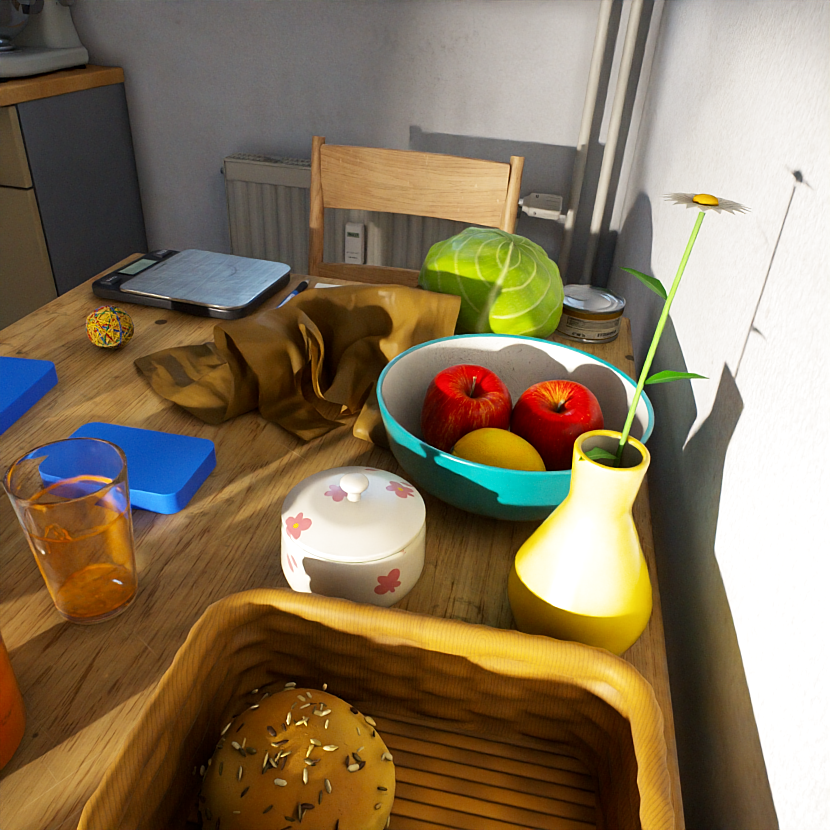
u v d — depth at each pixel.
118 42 1.575
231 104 1.592
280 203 1.576
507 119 1.489
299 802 0.305
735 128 0.590
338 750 0.323
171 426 0.649
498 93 1.468
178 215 1.756
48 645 0.436
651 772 0.314
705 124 0.726
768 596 0.357
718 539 0.457
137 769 0.307
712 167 0.658
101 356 0.754
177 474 0.557
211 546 0.518
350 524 0.428
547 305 0.773
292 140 1.604
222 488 0.576
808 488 0.329
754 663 0.362
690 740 0.449
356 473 0.444
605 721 0.370
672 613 0.545
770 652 0.343
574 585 0.392
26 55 1.355
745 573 0.396
